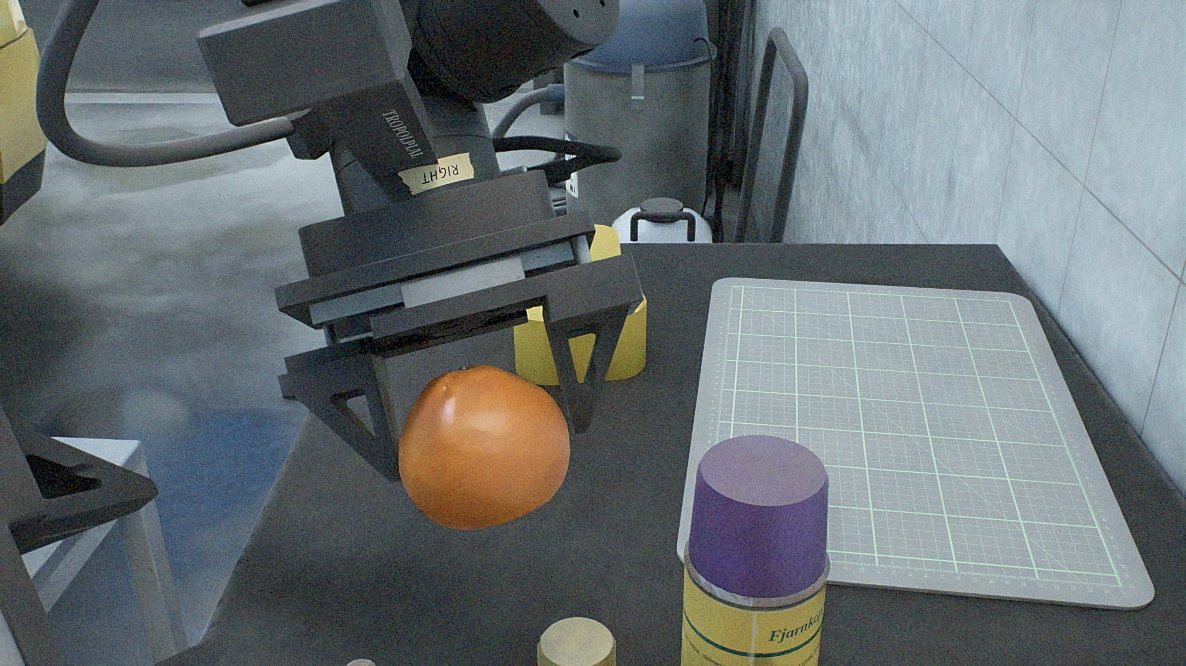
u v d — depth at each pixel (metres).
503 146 0.402
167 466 2.391
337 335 0.413
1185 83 0.828
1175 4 0.844
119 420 2.554
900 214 1.685
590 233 0.374
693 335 1.019
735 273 1.137
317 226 0.367
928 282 1.115
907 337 1.007
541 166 0.409
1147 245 0.888
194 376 2.729
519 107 3.200
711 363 0.967
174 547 2.150
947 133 1.440
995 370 0.953
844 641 0.673
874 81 1.865
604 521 0.778
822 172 2.353
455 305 0.364
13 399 2.639
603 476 0.825
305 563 0.740
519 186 0.373
